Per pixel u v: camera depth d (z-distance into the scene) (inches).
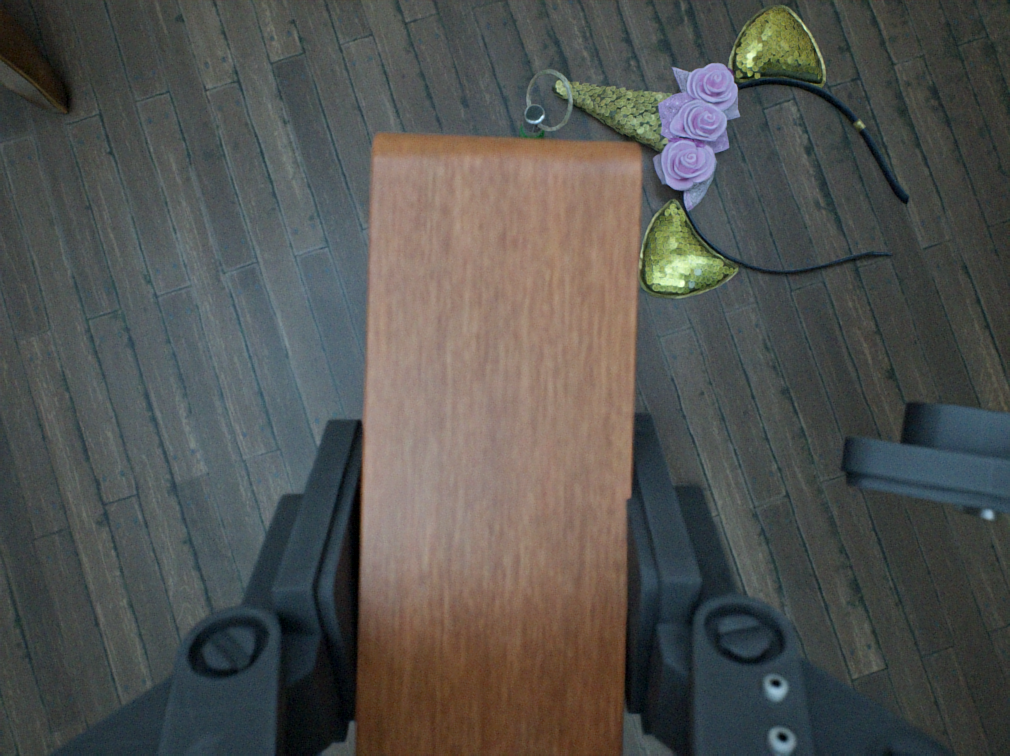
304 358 18.42
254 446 18.26
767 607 3.73
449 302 4.30
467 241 4.30
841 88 19.08
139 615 17.95
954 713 18.07
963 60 19.17
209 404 18.31
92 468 18.17
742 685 3.36
